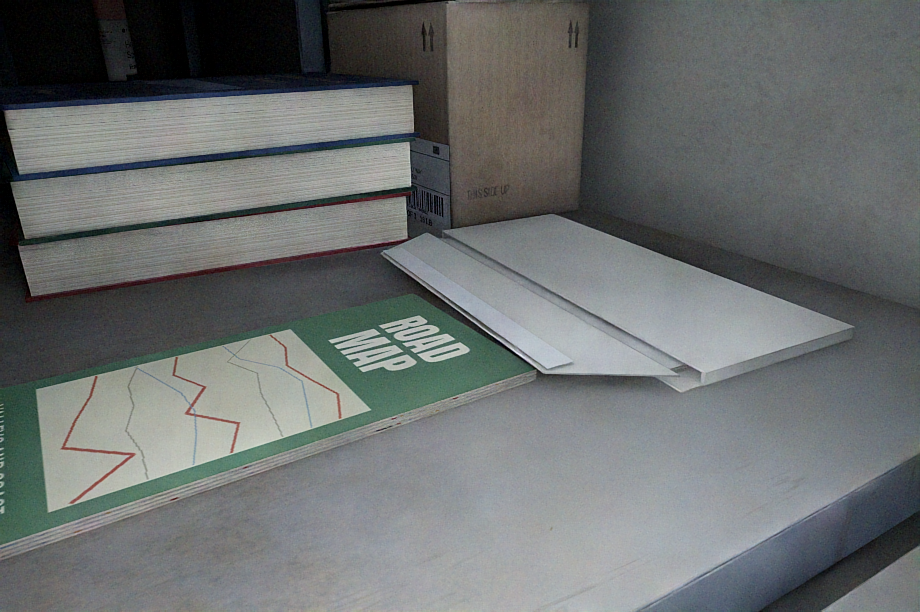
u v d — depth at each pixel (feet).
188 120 1.186
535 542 0.619
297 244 1.405
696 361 0.910
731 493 0.681
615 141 1.749
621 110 1.708
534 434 0.785
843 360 0.949
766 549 0.628
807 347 0.969
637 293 1.148
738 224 1.475
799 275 1.275
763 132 1.377
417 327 1.036
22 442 0.756
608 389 0.882
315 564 0.596
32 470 0.706
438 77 1.472
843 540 0.712
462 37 1.428
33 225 1.136
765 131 1.373
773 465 0.723
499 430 0.794
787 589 0.680
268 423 0.786
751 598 0.645
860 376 0.905
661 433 0.784
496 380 0.875
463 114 1.488
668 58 1.547
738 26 1.377
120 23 4.047
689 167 1.559
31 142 1.062
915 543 1.278
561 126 1.640
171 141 1.180
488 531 0.634
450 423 0.810
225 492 0.692
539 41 1.531
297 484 0.703
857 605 0.629
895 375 0.906
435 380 0.877
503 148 1.573
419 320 1.062
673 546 0.612
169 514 0.661
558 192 1.701
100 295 1.227
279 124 1.281
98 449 0.741
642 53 1.610
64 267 1.218
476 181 1.562
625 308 1.086
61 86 1.393
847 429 0.786
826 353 0.970
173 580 0.581
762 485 0.692
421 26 1.488
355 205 1.435
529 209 1.670
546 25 1.527
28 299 1.199
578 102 1.644
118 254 1.252
